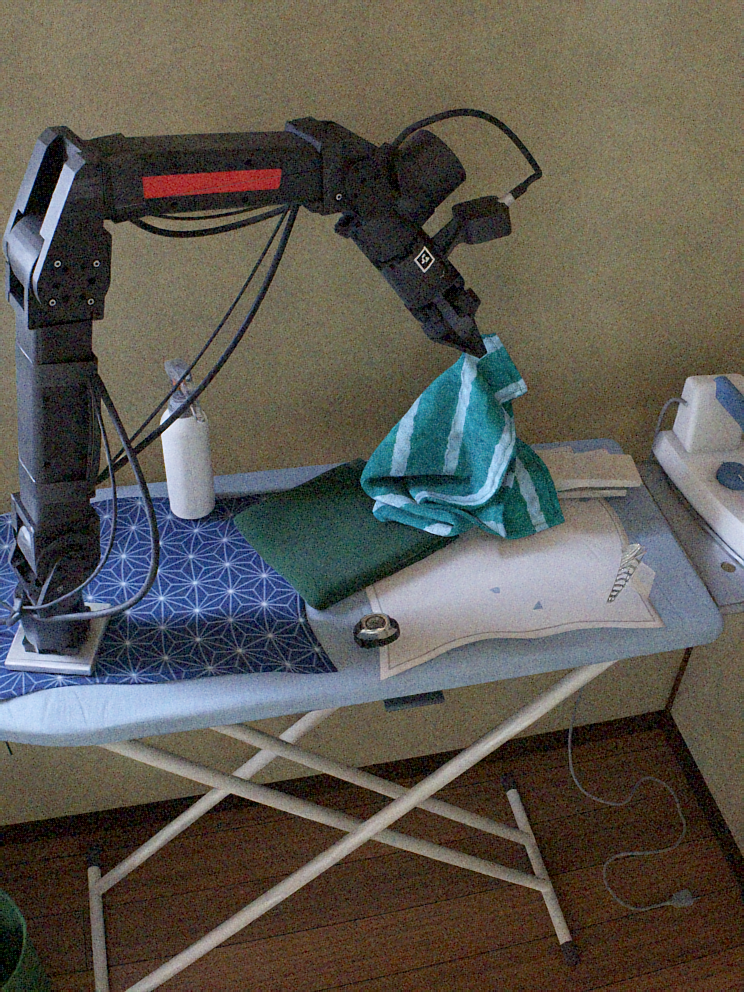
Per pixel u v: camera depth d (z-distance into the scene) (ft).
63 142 2.112
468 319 2.853
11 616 2.738
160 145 2.220
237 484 3.581
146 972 4.640
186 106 2.857
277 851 5.269
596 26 3.113
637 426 4.443
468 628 3.213
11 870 4.887
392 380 3.840
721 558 3.759
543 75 3.180
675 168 3.592
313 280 3.431
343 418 3.885
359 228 2.757
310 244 3.332
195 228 3.145
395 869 5.307
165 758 3.519
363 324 3.624
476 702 5.468
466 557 3.472
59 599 2.610
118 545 3.261
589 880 5.434
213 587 3.189
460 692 5.358
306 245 3.329
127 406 3.510
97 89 2.719
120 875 4.757
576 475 3.683
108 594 3.094
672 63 3.290
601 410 4.307
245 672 2.959
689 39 3.244
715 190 3.714
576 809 5.767
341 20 2.838
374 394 3.857
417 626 3.201
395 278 2.908
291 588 3.238
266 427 3.789
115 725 2.758
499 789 5.791
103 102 2.753
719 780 5.631
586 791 5.850
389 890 5.209
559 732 5.944
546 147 3.371
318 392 3.762
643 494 3.884
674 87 3.358
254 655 3.008
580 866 5.491
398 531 3.421
